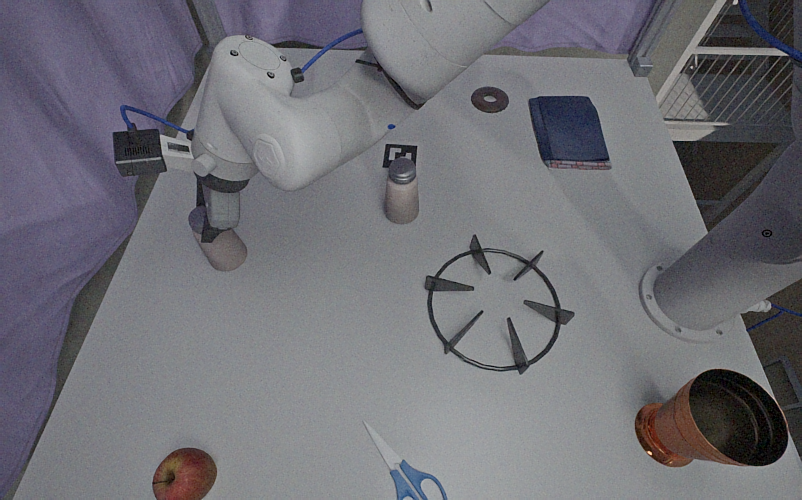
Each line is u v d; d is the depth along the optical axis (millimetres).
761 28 285
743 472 497
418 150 764
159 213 692
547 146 754
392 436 518
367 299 612
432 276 587
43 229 536
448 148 767
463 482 492
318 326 591
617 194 712
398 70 288
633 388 547
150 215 690
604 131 789
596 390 546
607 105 826
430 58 278
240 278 630
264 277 631
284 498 484
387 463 499
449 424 525
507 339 581
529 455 507
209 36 878
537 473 497
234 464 502
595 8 851
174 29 806
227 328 590
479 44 273
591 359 567
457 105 826
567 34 899
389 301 611
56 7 531
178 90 825
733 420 459
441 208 697
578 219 686
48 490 488
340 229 676
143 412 532
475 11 249
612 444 513
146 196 928
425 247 658
